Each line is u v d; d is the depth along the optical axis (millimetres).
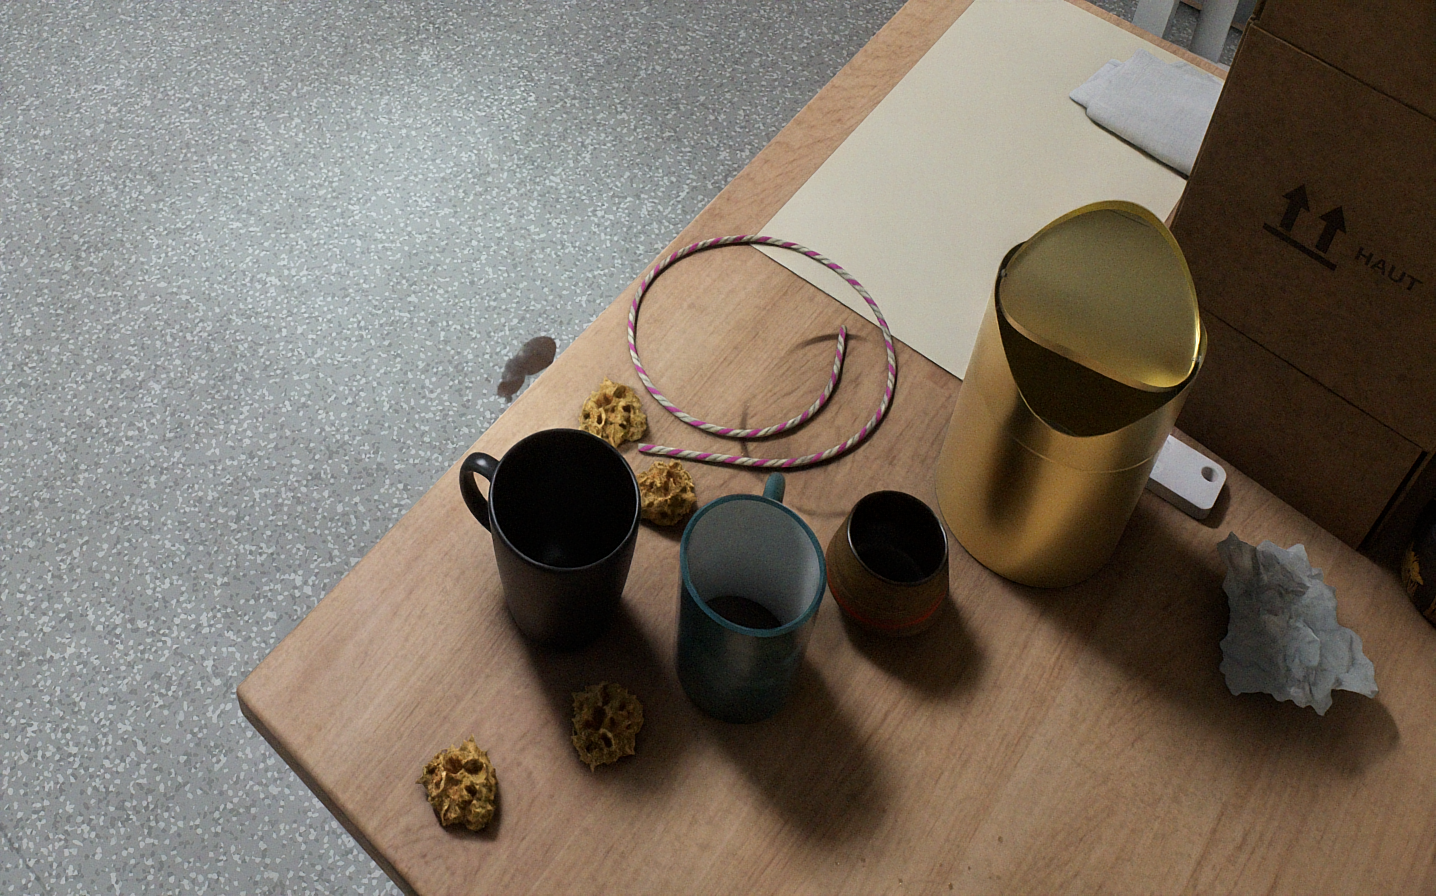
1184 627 816
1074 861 730
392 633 840
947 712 791
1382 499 811
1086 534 802
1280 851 724
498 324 1999
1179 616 821
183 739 1605
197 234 2147
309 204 2181
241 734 1606
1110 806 748
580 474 826
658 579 857
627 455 918
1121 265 783
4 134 2323
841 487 895
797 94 2301
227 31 2483
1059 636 818
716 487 899
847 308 994
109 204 2200
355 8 2511
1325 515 848
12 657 1683
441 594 856
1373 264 751
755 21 2434
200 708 1629
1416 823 731
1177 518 866
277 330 2010
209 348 1994
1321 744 762
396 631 841
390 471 1838
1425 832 728
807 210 1059
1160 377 740
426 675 821
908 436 919
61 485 1848
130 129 2318
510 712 804
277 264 2098
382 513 1796
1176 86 1112
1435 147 696
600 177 2192
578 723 784
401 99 2339
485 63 2392
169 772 1579
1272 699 782
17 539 1795
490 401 1908
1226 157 795
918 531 837
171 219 2172
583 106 2306
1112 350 755
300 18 2499
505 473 802
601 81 2346
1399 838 726
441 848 754
